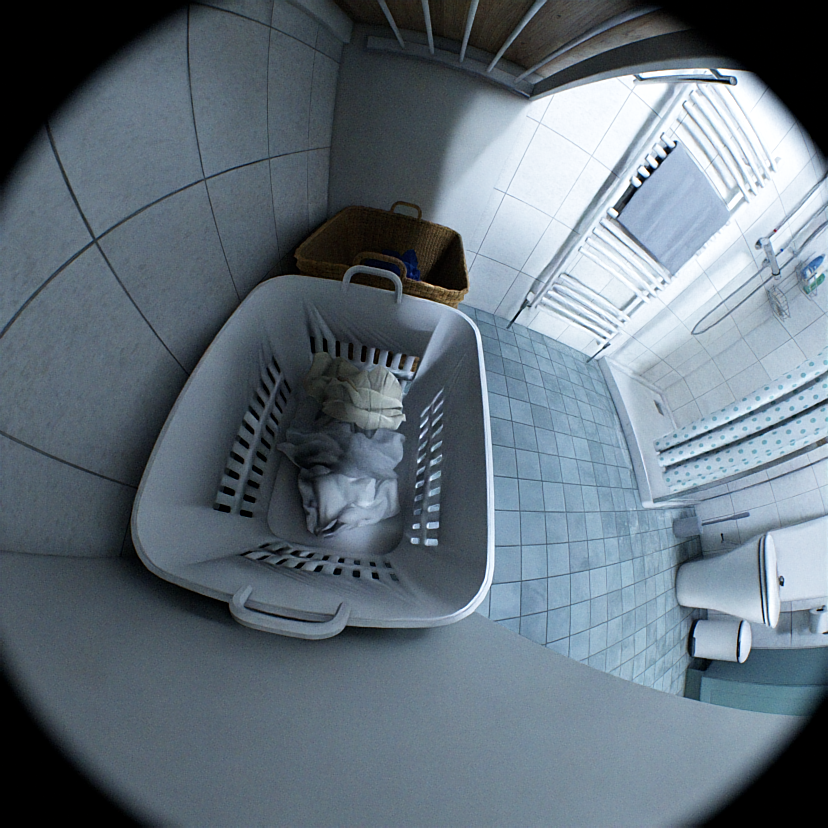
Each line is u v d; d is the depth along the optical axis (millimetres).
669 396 1231
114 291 122
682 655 497
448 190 553
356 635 195
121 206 83
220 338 255
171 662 67
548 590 539
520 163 452
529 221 619
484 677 127
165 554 156
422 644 190
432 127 380
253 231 328
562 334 1061
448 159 464
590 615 527
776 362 495
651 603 590
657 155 261
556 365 994
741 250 362
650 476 836
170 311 216
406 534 498
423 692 110
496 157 440
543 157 419
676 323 806
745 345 675
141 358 188
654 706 51
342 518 413
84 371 111
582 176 435
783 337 434
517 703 92
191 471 231
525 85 231
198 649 92
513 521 607
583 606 537
